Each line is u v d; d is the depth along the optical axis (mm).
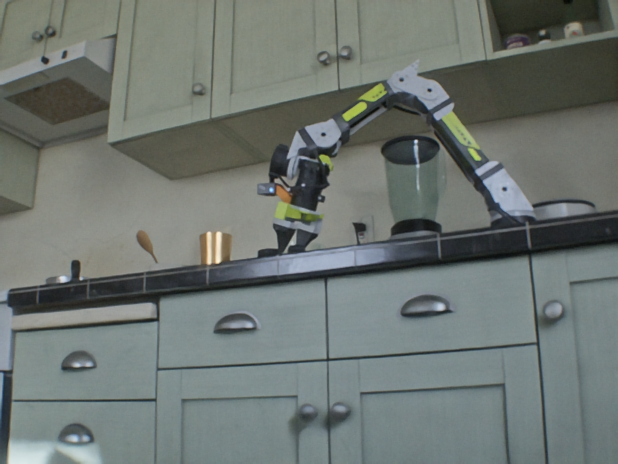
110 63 2032
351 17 1717
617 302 1041
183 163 2109
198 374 1307
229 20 1881
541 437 1028
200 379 1302
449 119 1385
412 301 1153
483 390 1093
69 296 1446
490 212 1392
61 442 1399
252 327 1283
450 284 1154
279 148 1391
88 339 1438
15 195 2405
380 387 1157
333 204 1982
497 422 1070
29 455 1427
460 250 1127
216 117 1811
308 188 1337
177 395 1313
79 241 2347
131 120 1932
